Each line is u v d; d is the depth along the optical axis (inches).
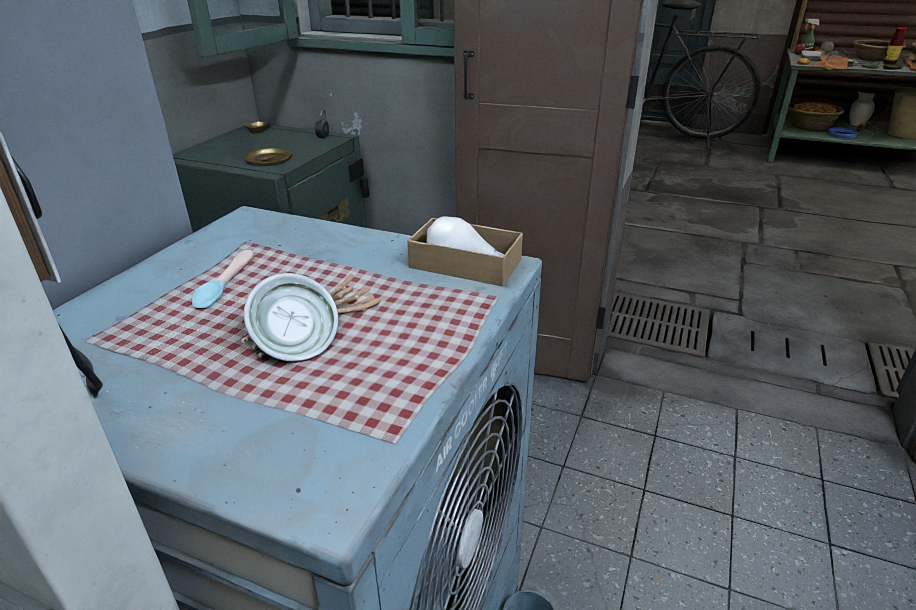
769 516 69.27
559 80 69.06
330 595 17.84
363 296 28.72
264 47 85.95
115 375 23.87
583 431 81.19
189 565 20.48
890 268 118.63
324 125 82.16
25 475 14.61
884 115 181.19
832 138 164.14
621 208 78.78
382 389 22.90
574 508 70.51
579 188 74.81
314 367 24.12
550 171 74.79
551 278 82.35
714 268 119.47
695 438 79.90
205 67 81.14
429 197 87.50
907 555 64.83
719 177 162.32
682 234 132.61
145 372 24.02
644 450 78.16
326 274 30.55
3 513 14.54
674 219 139.33
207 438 20.87
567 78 68.70
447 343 25.39
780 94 183.46
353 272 30.70
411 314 27.35
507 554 39.85
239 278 30.30
